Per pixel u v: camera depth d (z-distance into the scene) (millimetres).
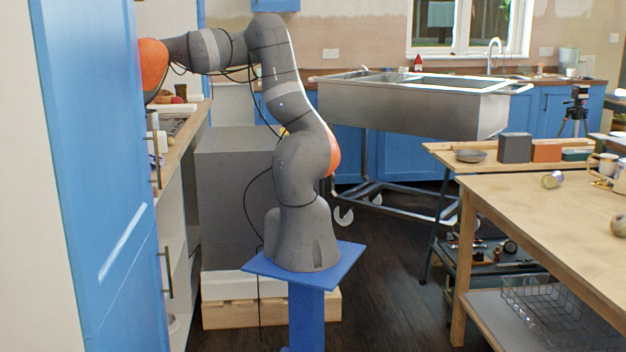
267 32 1496
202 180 2112
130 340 1185
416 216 3004
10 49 753
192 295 2377
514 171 2101
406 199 3921
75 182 856
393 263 2882
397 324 2297
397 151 4036
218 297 2253
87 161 944
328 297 2285
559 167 2068
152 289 1437
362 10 4277
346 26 4302
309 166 1493
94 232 968
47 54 762
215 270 2240
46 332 898
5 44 750
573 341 1590
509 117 4054
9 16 739
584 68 4633
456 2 4521
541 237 1406
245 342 2175
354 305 2456
